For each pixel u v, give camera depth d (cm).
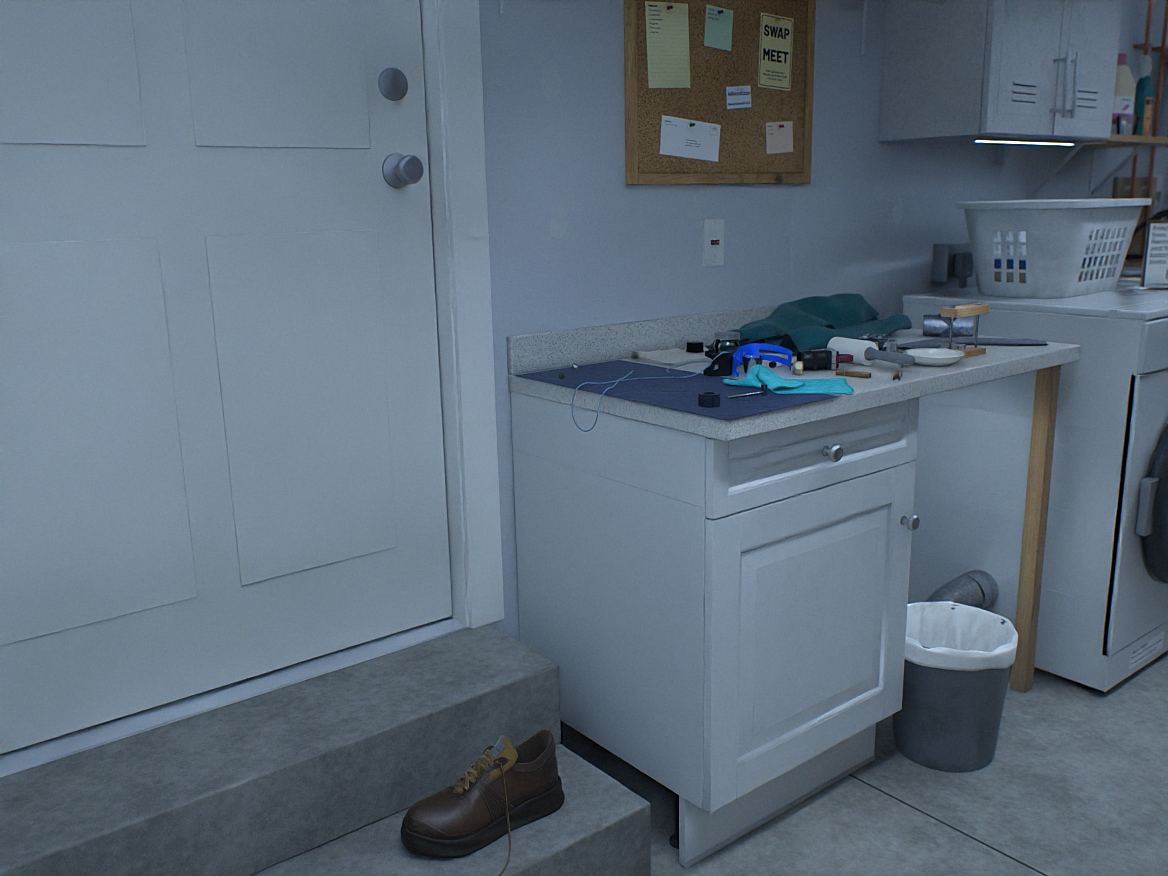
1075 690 258.5
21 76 153.9
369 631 209.0
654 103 225.1
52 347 162.8
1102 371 240.6
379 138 192.4
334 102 185.2
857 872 190.9
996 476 266.6
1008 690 259.3
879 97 275.8
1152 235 276.5
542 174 211.0
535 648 222.9
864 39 266.6
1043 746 232.8
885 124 276.2
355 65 186.5
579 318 223.5
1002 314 258.2
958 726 219.3
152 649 181.5
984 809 209.5
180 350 175.9
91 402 167.8
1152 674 266.1
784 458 181.4
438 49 191.5
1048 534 257.7
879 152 279.7
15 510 163.3
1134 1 355.0
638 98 222.1
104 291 166.2
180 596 182.6
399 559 210.7
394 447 205.5
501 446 216.0
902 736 229.0
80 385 166.3
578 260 220.6
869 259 284.9
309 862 168.9
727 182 242.5
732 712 183.9
